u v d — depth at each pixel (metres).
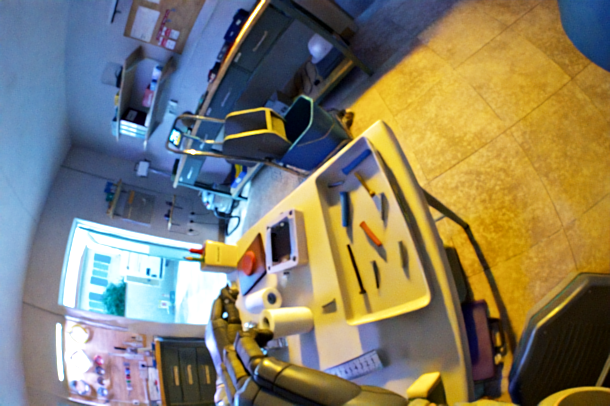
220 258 0.563
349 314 0.252
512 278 0.518
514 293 0.495
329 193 0.349
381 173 0.276
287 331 0.283
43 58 0.656
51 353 0.804
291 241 0.372
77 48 0.975
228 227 2.850
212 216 2.936
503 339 0.453
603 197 0.244
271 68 1.813
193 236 2.619
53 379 0.657
